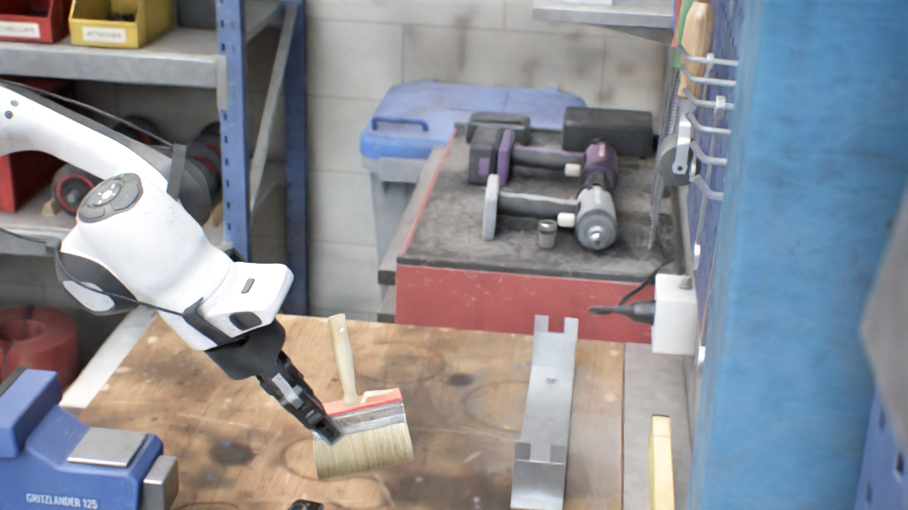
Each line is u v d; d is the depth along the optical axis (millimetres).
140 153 1373
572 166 2347
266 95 3436
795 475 638
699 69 1385
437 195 2307
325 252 3582
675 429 1742
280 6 3301
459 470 1633
